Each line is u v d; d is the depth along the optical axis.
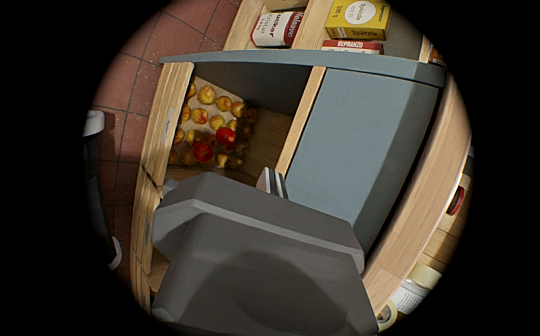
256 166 0.913
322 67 0.216
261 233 0.072
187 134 0.650
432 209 0.128
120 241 0.701
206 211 0.068
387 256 0.145
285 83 0.350
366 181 0.181
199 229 0.060
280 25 0.627
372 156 0.179
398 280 0.137
